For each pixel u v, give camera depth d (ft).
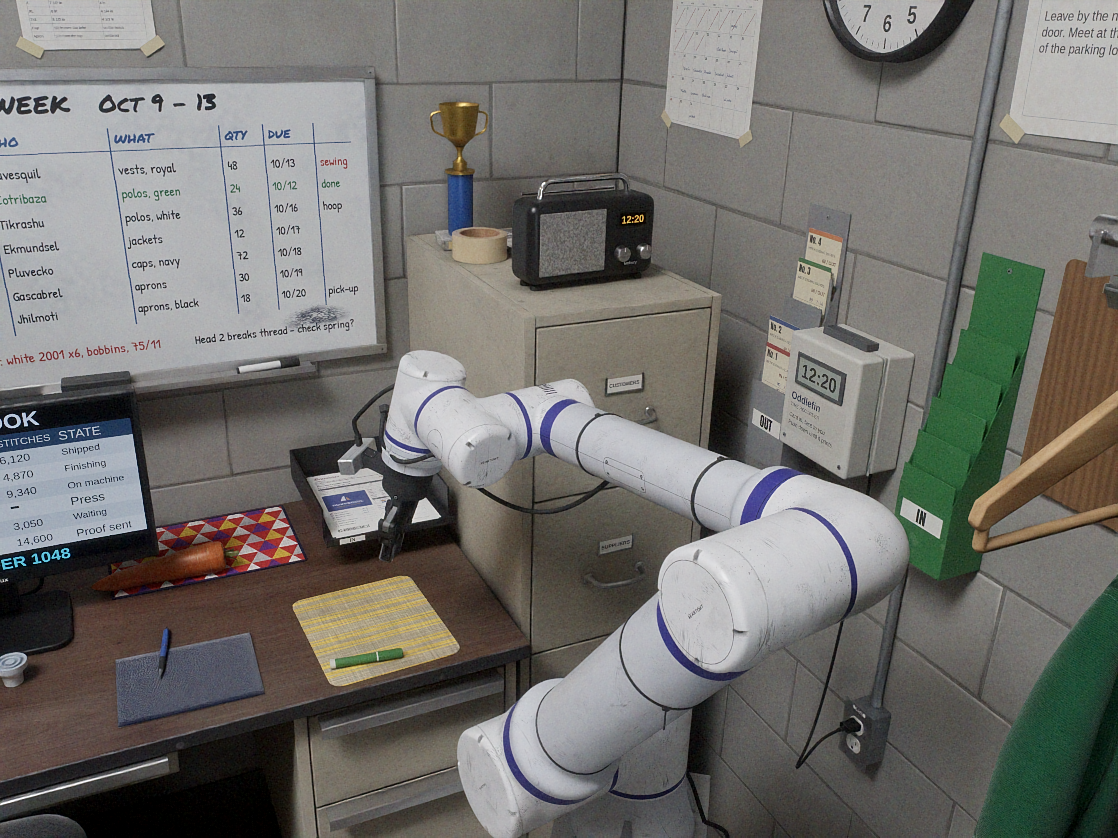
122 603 6.064
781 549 2.978
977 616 4.959
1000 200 4.475
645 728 3.625
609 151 7.503
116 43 5.870
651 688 3.388
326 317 6.981
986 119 4.423
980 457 4.588
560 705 3.939
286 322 6.872
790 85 5.650
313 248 6.767
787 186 5.805
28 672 5.435
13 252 6.001
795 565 2.959
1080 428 2.563
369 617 5.980
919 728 5.456
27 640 5.635
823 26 5.341
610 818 4.918
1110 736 2.249
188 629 5.835
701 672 3.194
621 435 4.188
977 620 4.962
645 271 6.205
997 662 4.889
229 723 5.110
